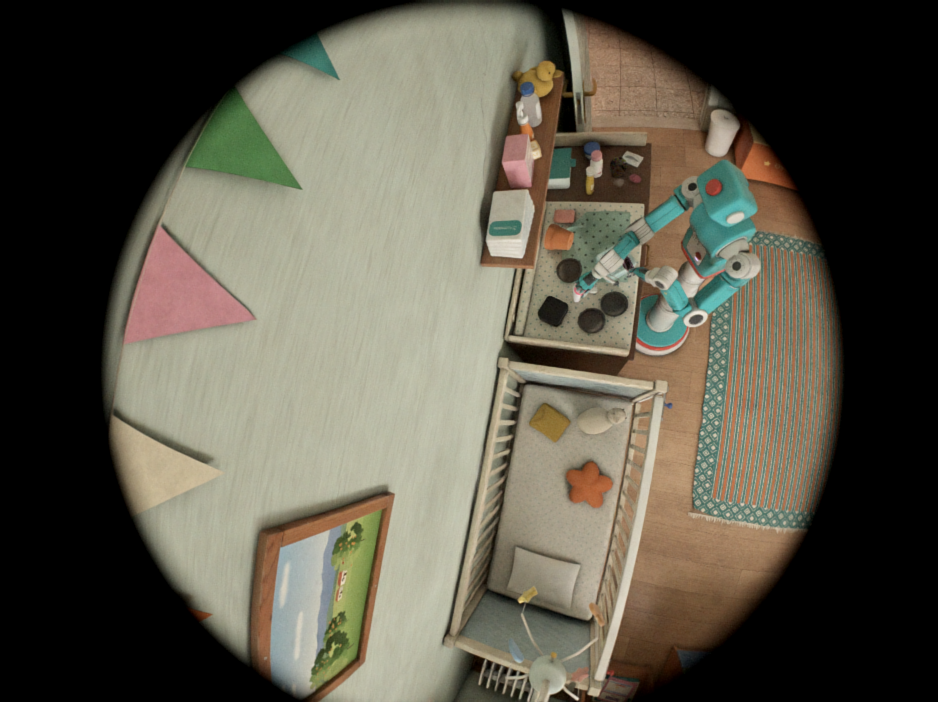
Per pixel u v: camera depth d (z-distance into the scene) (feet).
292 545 1.448
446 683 4.690
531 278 4.668
